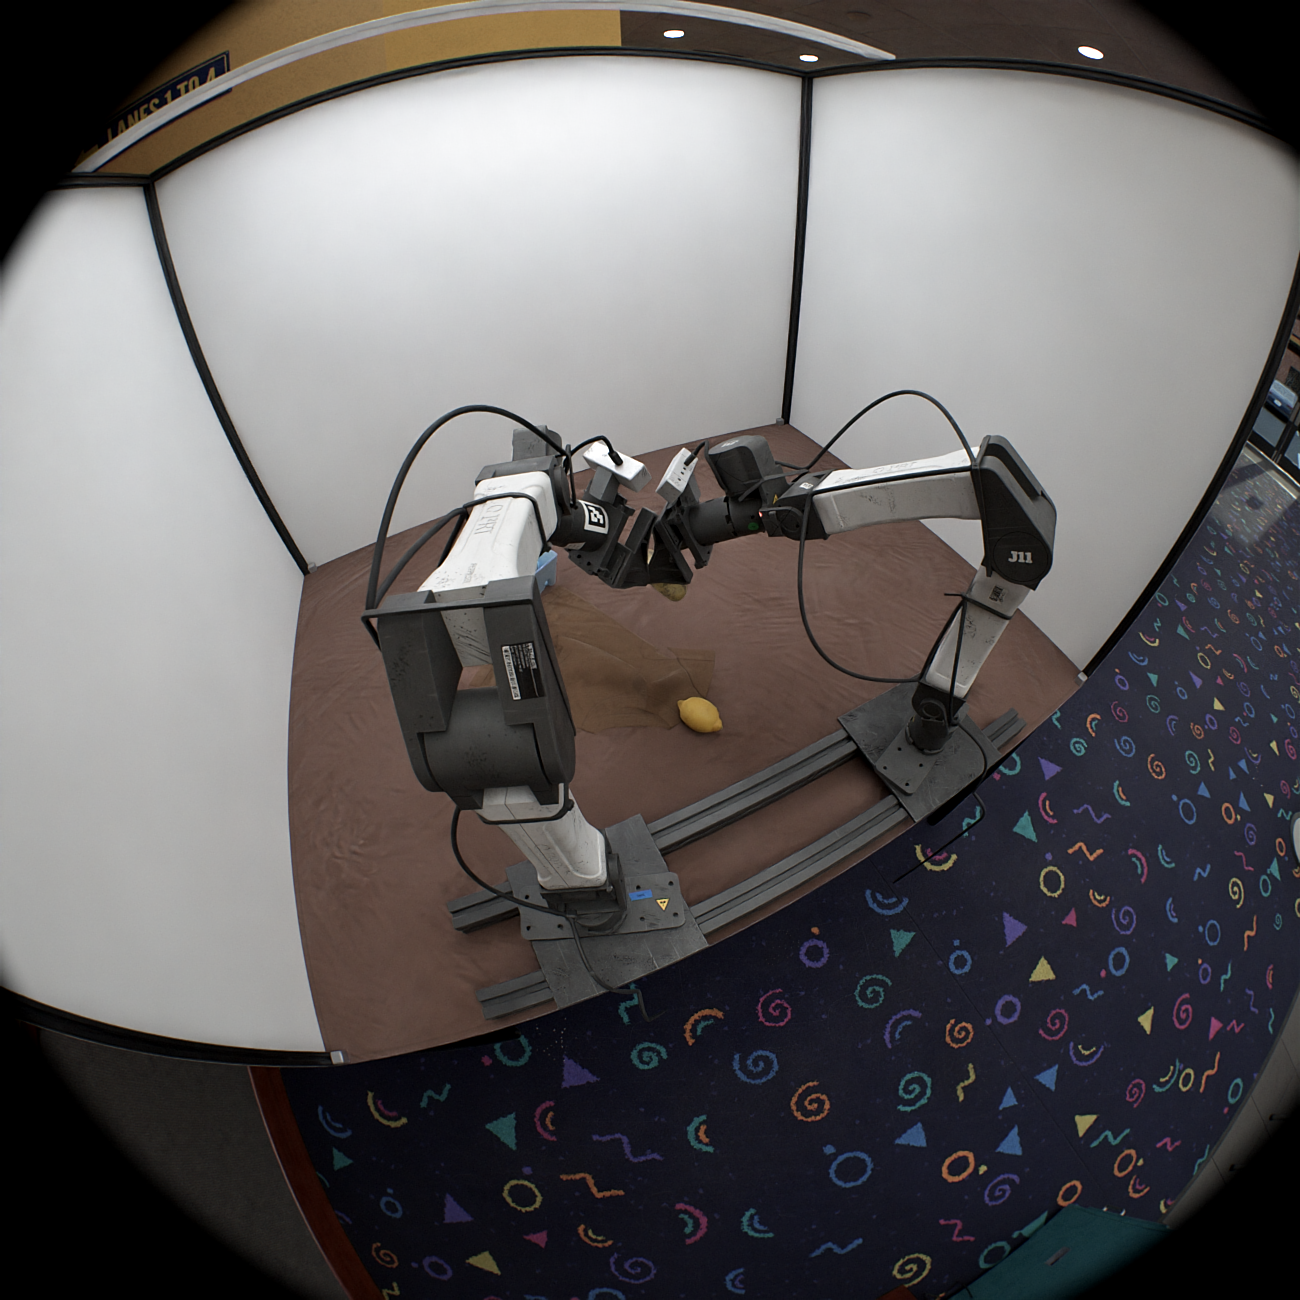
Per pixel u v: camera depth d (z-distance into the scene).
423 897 0.582
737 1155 0.796
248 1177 0.365
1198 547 2.425
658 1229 0.637
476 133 0.583
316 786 0.682
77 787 0.224
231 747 0.550
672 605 0.944
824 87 0.668
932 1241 0.515
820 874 0.604
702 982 1.135
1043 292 0.587
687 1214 0.672
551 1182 0.723
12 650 0.168
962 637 0.515
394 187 0.593
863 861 1.345
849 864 0.619
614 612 0.935
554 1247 0.571
